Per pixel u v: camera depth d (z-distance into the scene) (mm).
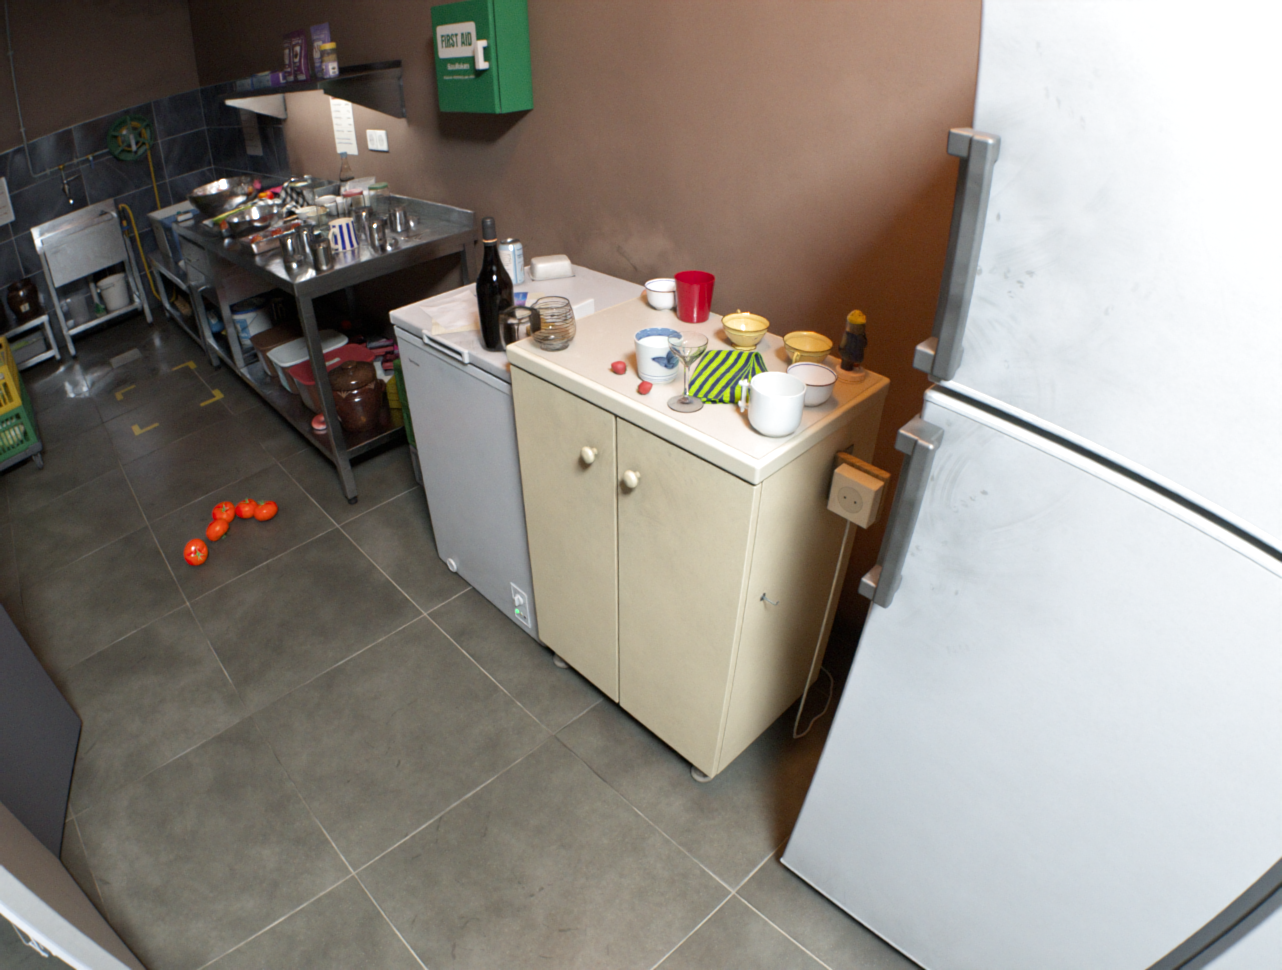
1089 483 637
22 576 2339
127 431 3212
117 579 2318
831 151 1377
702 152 1628
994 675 827
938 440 747
